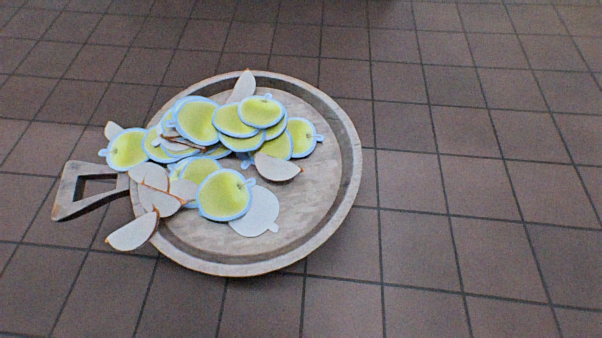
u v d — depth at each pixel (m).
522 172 0.610
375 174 0.616
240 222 0.424
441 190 0.594
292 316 0.487
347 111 0.701
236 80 0.550
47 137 0.683
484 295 0.497
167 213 0.413
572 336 0.466
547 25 0.838
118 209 0.589
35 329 0.488
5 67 0.802
